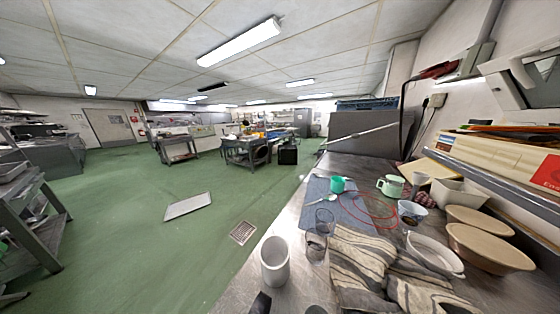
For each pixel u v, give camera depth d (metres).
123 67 1.758
